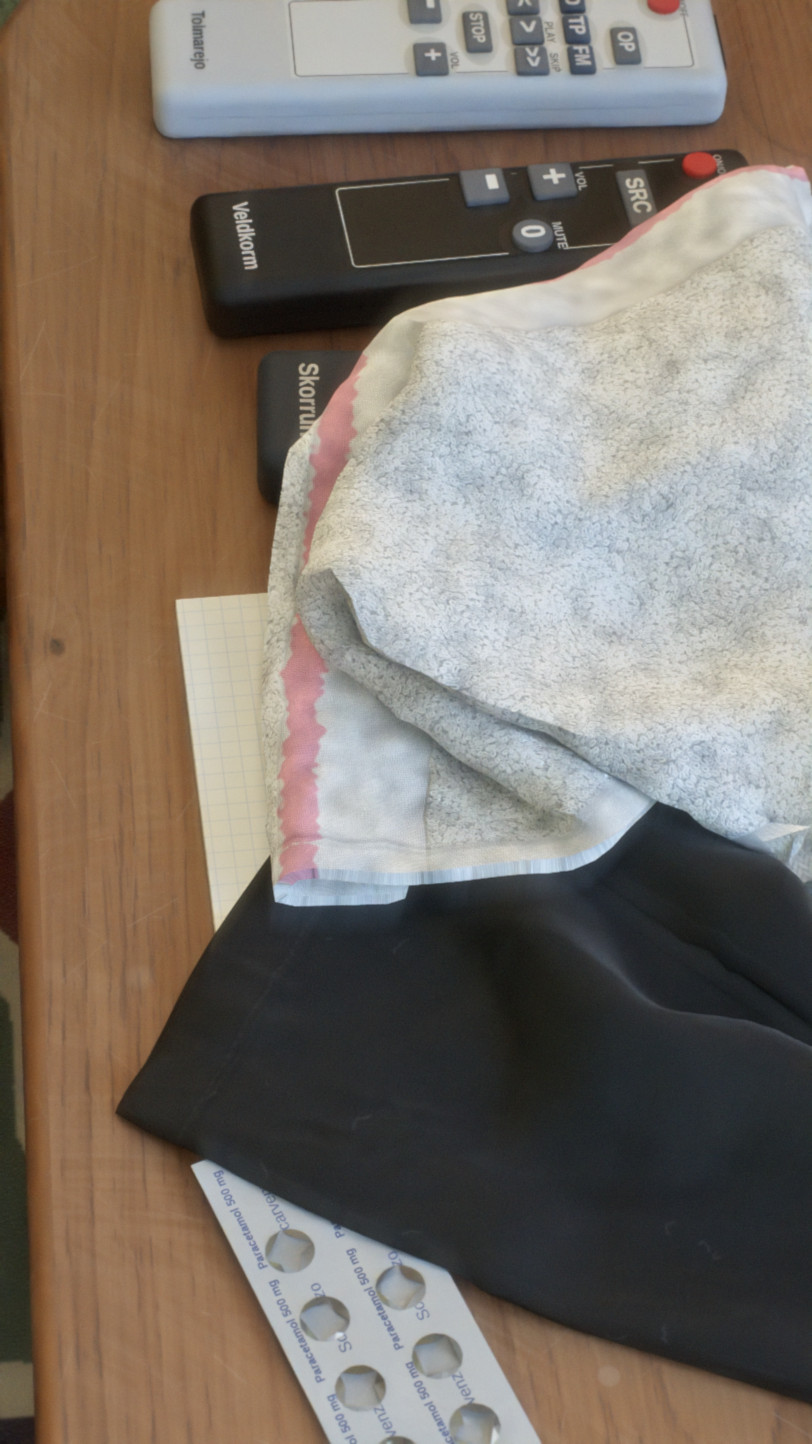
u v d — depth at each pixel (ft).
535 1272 2.576
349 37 3.397
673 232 3.174
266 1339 2.554
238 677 2.941
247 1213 2.607
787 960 2.717
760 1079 2.641
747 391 2.995
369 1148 2.635
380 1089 2.673
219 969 2.734
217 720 2.910
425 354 2.979
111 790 2.875
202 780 2.869
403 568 2.860
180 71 3.356
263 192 3.251
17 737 2.916
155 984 2.753
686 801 2.779
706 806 2.775
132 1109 2.664
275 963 2.744
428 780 2.840
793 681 2.846
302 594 2.881
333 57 3.377
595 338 3.087
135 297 3.249
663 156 3.304
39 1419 2.518
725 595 2.918
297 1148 2.630
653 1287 2.579
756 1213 2.623
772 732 2.807
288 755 2.842
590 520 2.940
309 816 2.790
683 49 3.403
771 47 3.512
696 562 2.935
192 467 3.112
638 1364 2.552
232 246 3.202
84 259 3.279
